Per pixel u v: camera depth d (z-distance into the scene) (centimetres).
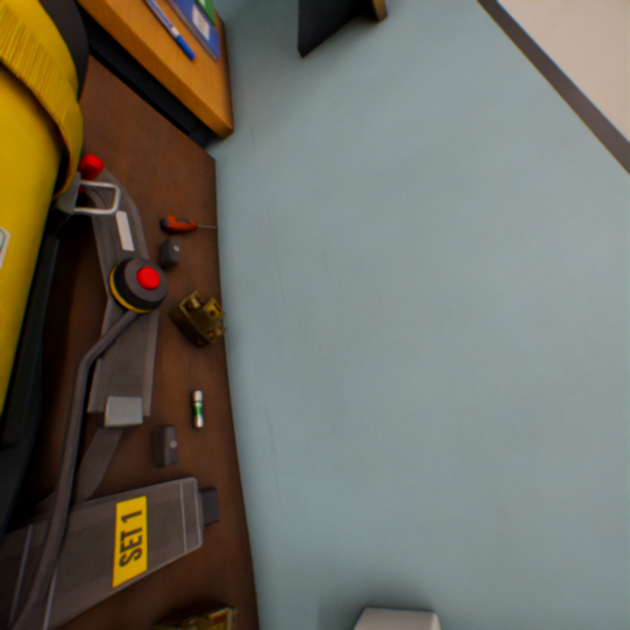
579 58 35.0
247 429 46.8
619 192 29.6
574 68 35.0
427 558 30.3
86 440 28.9
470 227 37.1
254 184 61.1
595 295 28.6
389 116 48.0
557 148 33.7
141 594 28.0
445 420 33.3
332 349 42.8
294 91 63.2
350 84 54.8
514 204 34.9
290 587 36.9
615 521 24.1
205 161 67.5
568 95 34.4
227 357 52.7
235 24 89.7
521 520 27.2
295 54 67.3
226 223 62.4
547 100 35.6
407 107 46.6
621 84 32.0
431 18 48.8
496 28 41.8
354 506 35.8
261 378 47.8
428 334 36.7
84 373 27.3
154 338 37.8
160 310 43.4
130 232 39.5
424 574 30.1
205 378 46.6
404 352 37.7
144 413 32.9
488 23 42.7
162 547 29.2
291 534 38.8
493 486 29.2
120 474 30.5
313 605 34.9
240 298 54.5
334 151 52.1
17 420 19.3
